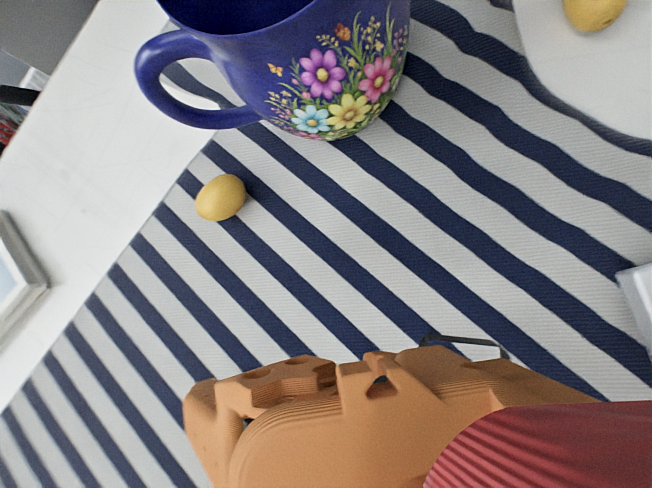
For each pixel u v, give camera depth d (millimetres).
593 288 181
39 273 284
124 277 264
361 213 218
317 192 228
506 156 198
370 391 52
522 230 192
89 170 286
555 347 183
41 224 295
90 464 255
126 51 288
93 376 262
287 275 228
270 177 238
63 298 281
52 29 900
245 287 235
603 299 179
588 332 179
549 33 201
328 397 51
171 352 246
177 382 242
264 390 60
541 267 188
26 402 278
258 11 196
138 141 275
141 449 245
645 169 179
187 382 240
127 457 247
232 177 224
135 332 256
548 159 192
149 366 250
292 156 235
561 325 183
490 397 51
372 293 212
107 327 263
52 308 283
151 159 270
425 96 215
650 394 170
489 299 194
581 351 180
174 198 259
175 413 240
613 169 183
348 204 221
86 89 296
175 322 247
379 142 220
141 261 261
